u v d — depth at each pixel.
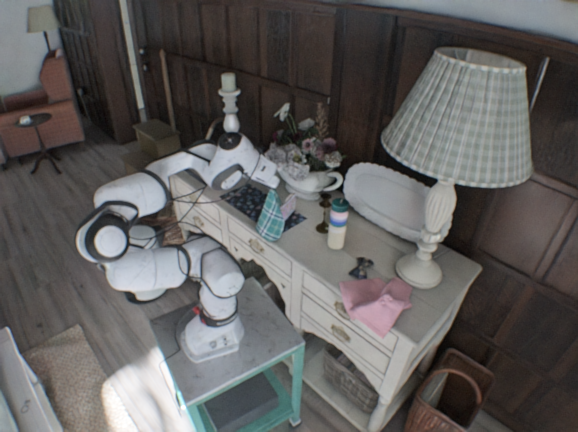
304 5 1.531
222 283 0.978
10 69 4.185
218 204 1.677
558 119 1.032
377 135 1.560
